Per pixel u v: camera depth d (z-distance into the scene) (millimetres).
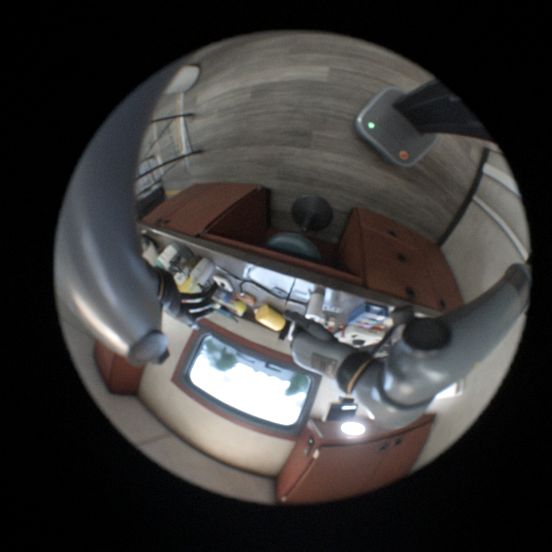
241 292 446
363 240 614
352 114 437
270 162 889
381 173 694
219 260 458
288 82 309
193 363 645
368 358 124
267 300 590
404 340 63
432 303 398
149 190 1381
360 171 750
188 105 367
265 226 1281
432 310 340
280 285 449
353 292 376
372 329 478
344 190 910
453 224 591
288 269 407
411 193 686
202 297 269
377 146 434
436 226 738
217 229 646
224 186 922
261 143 766
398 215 869
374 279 456
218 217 641
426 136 228
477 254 329
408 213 812
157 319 63
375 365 108
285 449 307
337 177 849
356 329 482
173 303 146
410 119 201
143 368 419
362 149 619
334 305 446
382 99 192
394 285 446
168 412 283
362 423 374
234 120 601
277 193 1104
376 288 432
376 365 107
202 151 848
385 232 682
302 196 1051
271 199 1167
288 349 786
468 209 378
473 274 361
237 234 858
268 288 495
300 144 724
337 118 496
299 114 532
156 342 57
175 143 730
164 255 434
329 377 152
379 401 63
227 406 498
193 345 689
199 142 762
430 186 554
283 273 398
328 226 1212
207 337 794
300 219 1213
